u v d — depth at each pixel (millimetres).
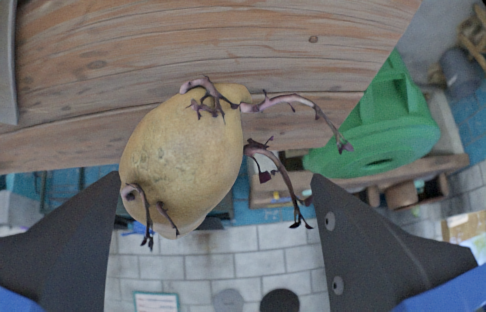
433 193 1652
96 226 68
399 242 55
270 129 279
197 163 88
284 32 143
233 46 153
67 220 57
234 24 135
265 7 123
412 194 1479
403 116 659
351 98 222
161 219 101
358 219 66
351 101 227
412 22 1025
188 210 99
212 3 118
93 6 103
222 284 1864
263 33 143
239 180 2125
